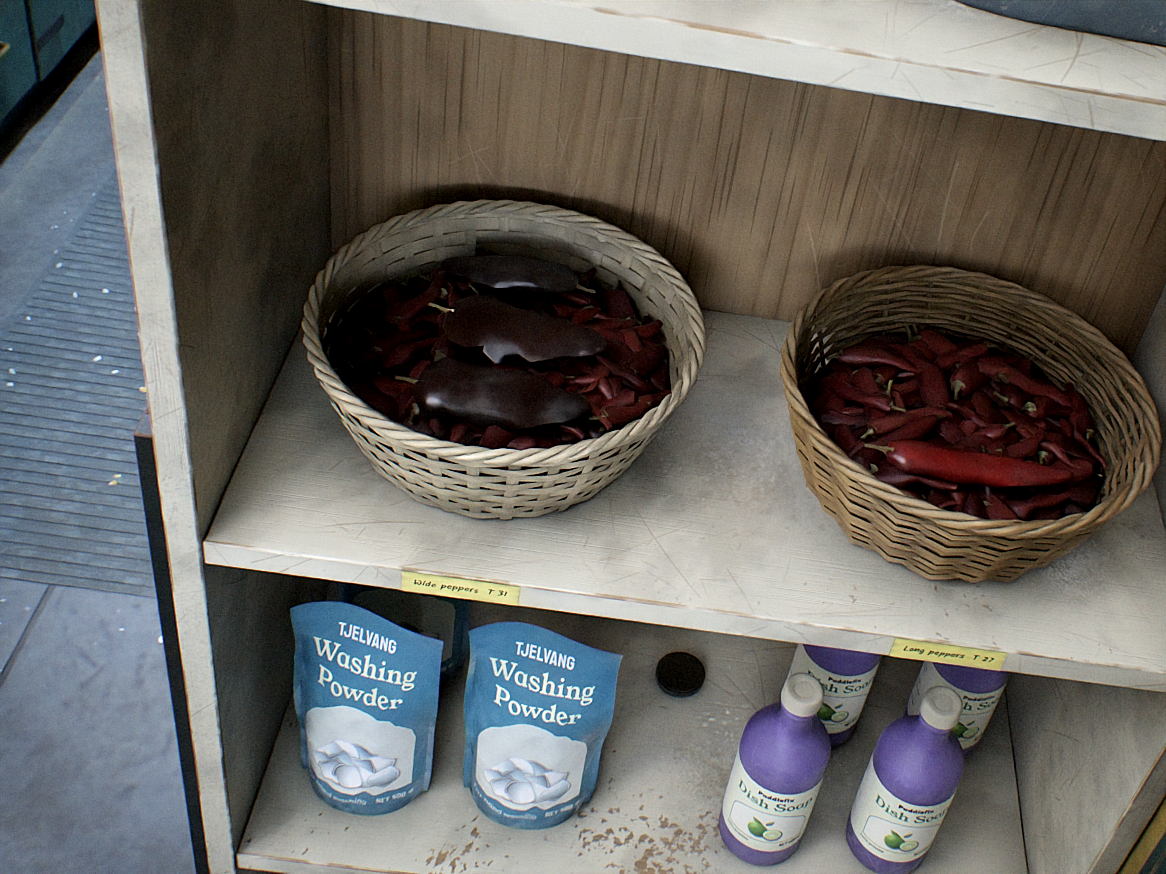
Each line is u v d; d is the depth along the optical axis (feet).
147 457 3.003
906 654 3.075
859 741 4.276
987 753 4.317
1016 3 2.317
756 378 3.610
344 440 3.218
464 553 3.024
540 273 3.340
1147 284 3.689
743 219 3.610
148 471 3.030
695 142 3.471
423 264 3.739
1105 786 3.562
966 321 3.604
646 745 4.146
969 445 3.212
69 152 8.494
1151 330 3.738
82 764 5.531
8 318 7.340
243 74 2.725
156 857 5.296
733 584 3.078
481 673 3.648
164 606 3.312
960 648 3.055
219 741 3.372
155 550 3.189
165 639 3.389
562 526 3.126
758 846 3.836
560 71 3.362
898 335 3.565
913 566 3.158
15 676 5.776
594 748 3.810
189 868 5.285
